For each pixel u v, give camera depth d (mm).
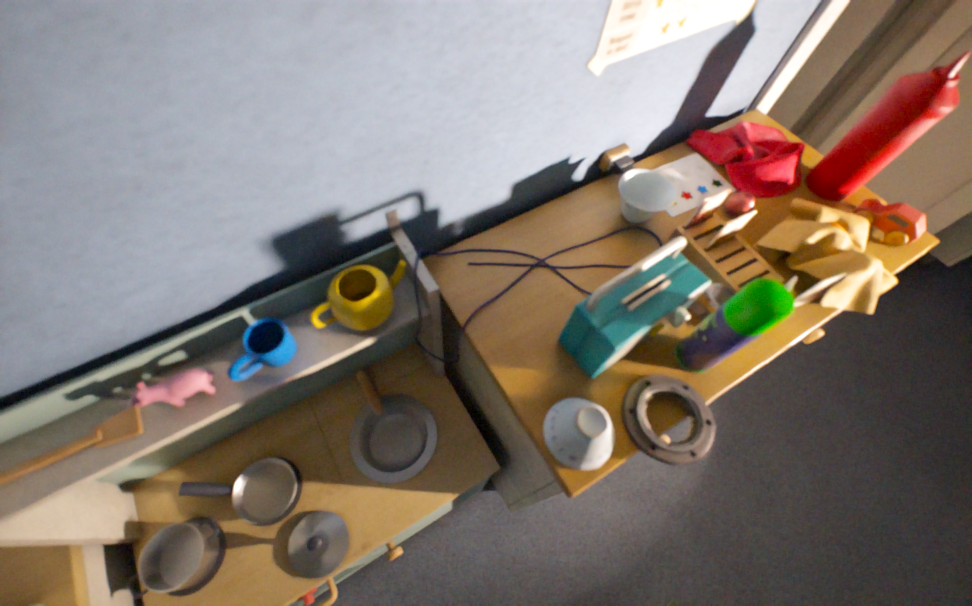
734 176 745
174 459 724
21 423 474
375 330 566
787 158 706
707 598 1104
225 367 534
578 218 701
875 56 1417
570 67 520
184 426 498
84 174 335
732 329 474
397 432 822
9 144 296
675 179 750
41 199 333
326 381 793
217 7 296
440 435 777
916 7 1289
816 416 1350
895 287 1603
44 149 309
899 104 597
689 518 1194
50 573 574
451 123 491
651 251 672
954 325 1529
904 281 1618
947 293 1597
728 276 617
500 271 645
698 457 508
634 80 606
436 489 732
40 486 462
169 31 293
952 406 1380
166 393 480
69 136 310
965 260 1677
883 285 639
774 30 695
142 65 300
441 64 424
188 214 408
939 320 1538
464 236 695
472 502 1197
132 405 476
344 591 1087
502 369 568
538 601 1089
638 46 551
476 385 750
